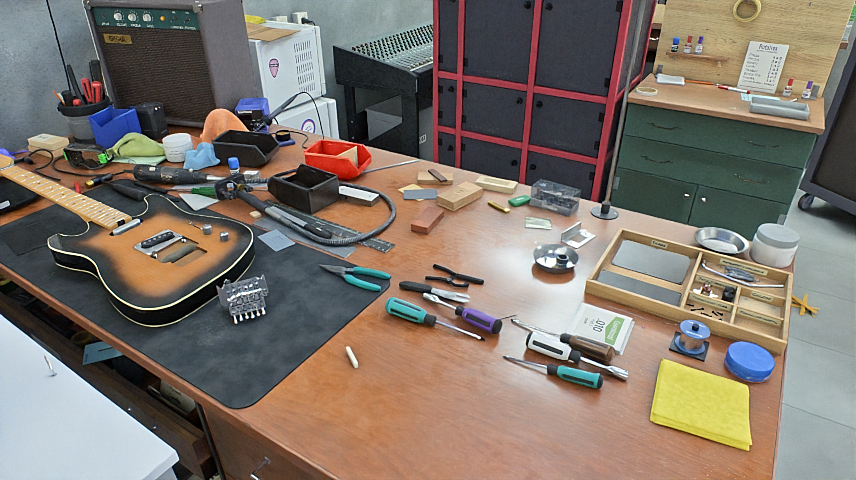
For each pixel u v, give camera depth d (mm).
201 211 1416
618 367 908
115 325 1027
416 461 774
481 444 798
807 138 1987
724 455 775
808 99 2233
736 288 1087
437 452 786
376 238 1291
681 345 962
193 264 1114
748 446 785
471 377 912
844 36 3042
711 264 1184
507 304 1080
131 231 1203
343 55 2966
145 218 1251
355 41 3120
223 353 961
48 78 1947
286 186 1408
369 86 2966
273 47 2146
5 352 963
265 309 1066
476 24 2459
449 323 1032
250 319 1041
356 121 3209
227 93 1886
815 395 1847
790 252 1157
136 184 1546
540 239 1290
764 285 1094
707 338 989
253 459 911
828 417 1765
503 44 2433
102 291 1119
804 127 1967
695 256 1202
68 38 1966
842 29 2107
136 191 1461
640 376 910
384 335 1004
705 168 2233
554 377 911
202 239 1192
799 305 2262
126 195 1500
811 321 2182
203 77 1837
